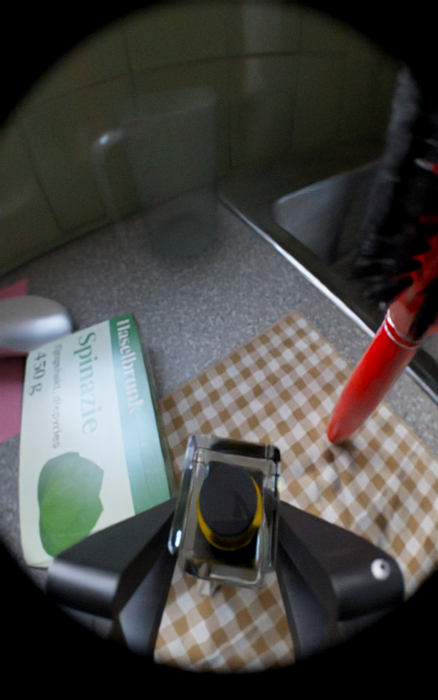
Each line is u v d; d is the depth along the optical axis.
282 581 0.090
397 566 0.055
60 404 0.176
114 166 0.352
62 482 0.146
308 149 0.538
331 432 0.185
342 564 0.059
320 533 0.077
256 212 0.387
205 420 0.211
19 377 0.238
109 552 0.064
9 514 0.168
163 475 0.149
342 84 0.481
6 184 0.281
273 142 0.480
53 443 0.160
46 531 0.130
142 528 0.081
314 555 0.065
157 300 0.292
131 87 0.305
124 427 0.166
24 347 0.252
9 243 0.322
